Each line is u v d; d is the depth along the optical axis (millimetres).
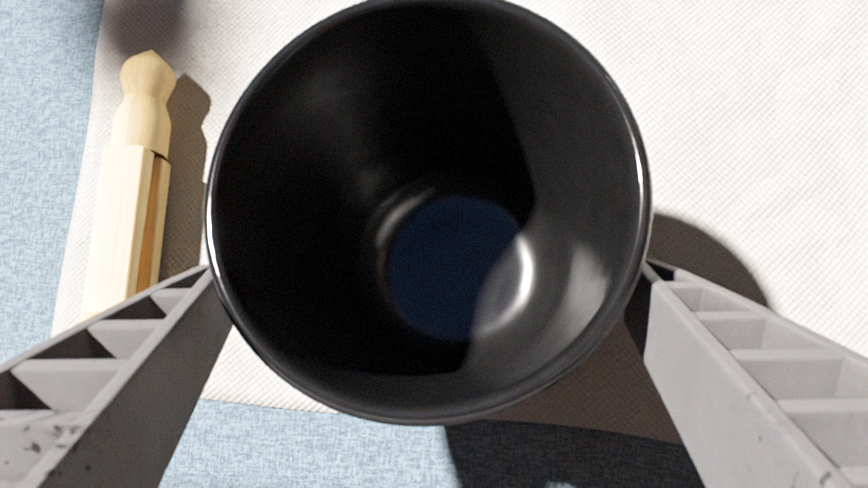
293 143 162
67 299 228
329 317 175
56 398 104
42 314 229
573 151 162
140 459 101
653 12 226
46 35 252
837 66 215
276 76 145
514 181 203
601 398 201
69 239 232
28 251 234
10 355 227
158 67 223
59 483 79
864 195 206
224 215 141
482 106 176
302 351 142
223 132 142
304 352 142
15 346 228
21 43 252
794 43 218
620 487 197
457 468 204
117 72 243
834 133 211
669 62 222
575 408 201
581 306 149
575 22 228
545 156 178
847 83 214
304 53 146
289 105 154
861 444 91
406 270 210
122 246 208
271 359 130
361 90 166
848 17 218
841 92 213
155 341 110
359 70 159
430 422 125
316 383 129
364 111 173
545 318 193
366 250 209
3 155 243
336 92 162
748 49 219
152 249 220
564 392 203
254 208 153
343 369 148
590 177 158
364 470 206
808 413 89
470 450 204
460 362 198
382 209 210
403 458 206
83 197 235
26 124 245
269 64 144
